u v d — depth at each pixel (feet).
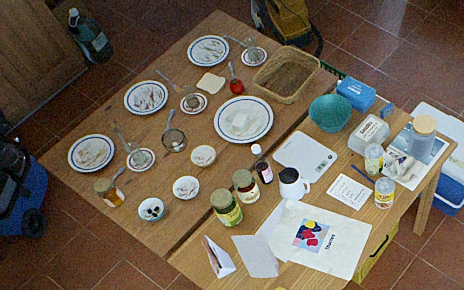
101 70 9.669
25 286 7.906
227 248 5.413
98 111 6.231
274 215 5.570
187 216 5.641
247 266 5.049
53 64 8.860
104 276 7.972
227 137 5.981
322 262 5.344
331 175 5.776
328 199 5.651
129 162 5.871
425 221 7.847
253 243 4.617
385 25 10.126
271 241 5.440
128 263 8.060
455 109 9.279
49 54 8.678
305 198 5.656
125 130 6.114
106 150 5.963
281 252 5.388
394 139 5.973
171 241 5.519
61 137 9.042
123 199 5.680
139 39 9.989
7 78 8.302
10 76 8.323
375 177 5.765
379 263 8.058
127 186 5.798
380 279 7.951
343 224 5.522
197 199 5.728
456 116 9.215
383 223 5.532
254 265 5.022
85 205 8.482
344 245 5.422
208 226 5.518
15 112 8.774
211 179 5.833
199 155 5.922
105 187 5.376
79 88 9.494
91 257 8.102
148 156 5.939
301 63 6.449
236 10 10.301
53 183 8.657
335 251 5.395
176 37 10.005
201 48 6.620
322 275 5.290
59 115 9.240
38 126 9.143
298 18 9.109
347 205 5.621
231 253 5.390
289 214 5.570
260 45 6.660
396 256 8.107
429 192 6.876
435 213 8.416
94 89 9.482
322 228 5.503
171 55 6.595
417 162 5.845
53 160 5.944
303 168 5.743
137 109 6.176
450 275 7.978
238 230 5.498
